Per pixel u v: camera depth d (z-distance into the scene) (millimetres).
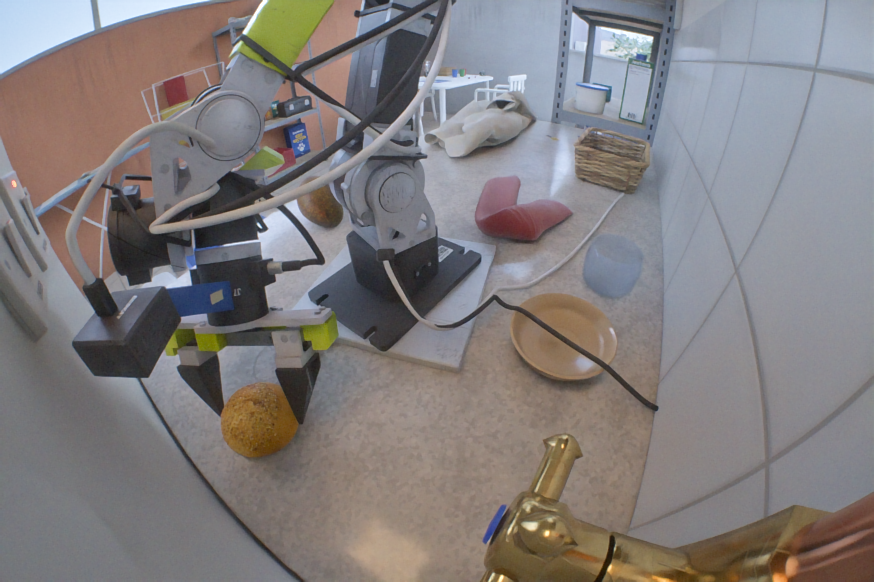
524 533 52
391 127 170
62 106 1090
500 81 4169
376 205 270
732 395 136
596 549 62
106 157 1590
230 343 229
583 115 1007
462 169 681
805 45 85
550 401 277
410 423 265
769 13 120
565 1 782
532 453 240
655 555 58
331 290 363
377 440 252
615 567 57
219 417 256
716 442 132
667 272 386
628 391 258
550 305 345
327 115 3548
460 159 730
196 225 155
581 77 3580
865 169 55
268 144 3008
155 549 71
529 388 288
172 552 79
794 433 74
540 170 683
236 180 190
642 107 934
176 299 140
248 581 110
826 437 55
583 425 256
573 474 223
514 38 3666
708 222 264
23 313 77
